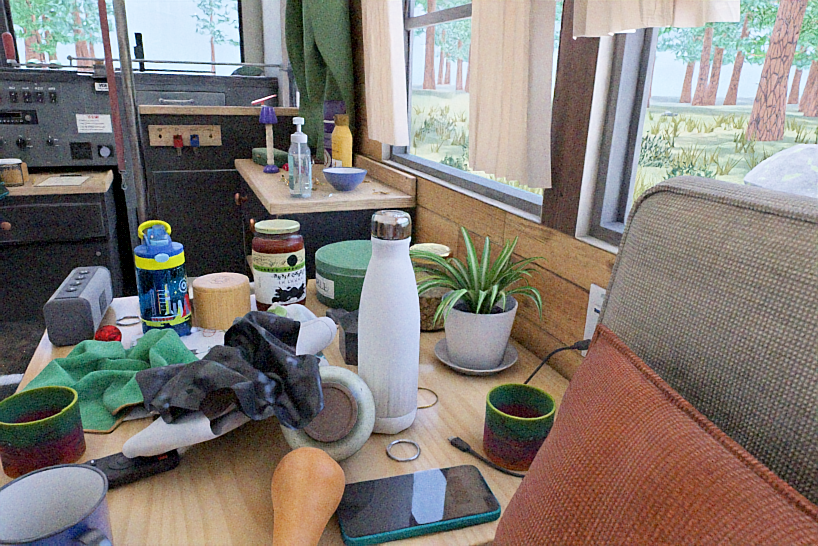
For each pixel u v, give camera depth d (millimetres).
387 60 1228
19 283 2330
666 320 366
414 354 634
